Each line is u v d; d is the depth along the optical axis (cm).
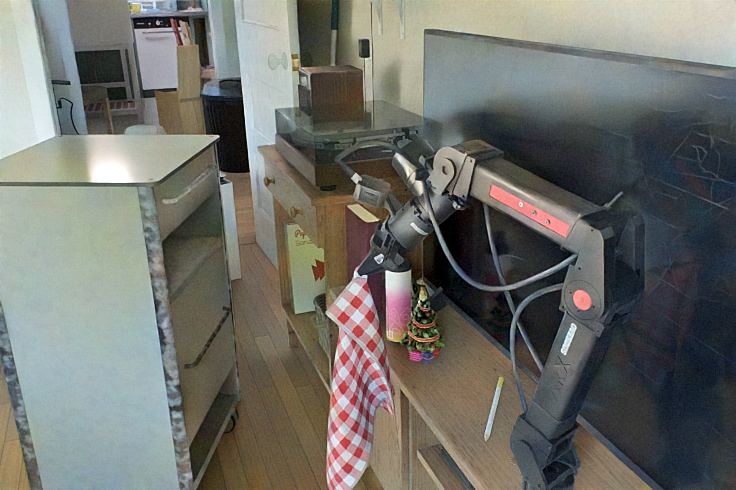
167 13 781.7
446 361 142.6
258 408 221.2
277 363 246.4
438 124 144.9
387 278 145.1
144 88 802.7
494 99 122.4
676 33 114.7
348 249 171.0
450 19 187.0
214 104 472.6
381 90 241.8
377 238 105.3
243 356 251.7
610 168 96.2
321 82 215.5
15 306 156.2
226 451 201.9
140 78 799.0
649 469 97.9
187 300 165.4
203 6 824.6
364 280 109.5
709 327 83.7
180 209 160.3
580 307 83.1
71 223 147.8
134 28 779.1
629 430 100.7
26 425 166.9
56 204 146.5
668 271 88.7
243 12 307.9
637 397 98.0
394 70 228.3
